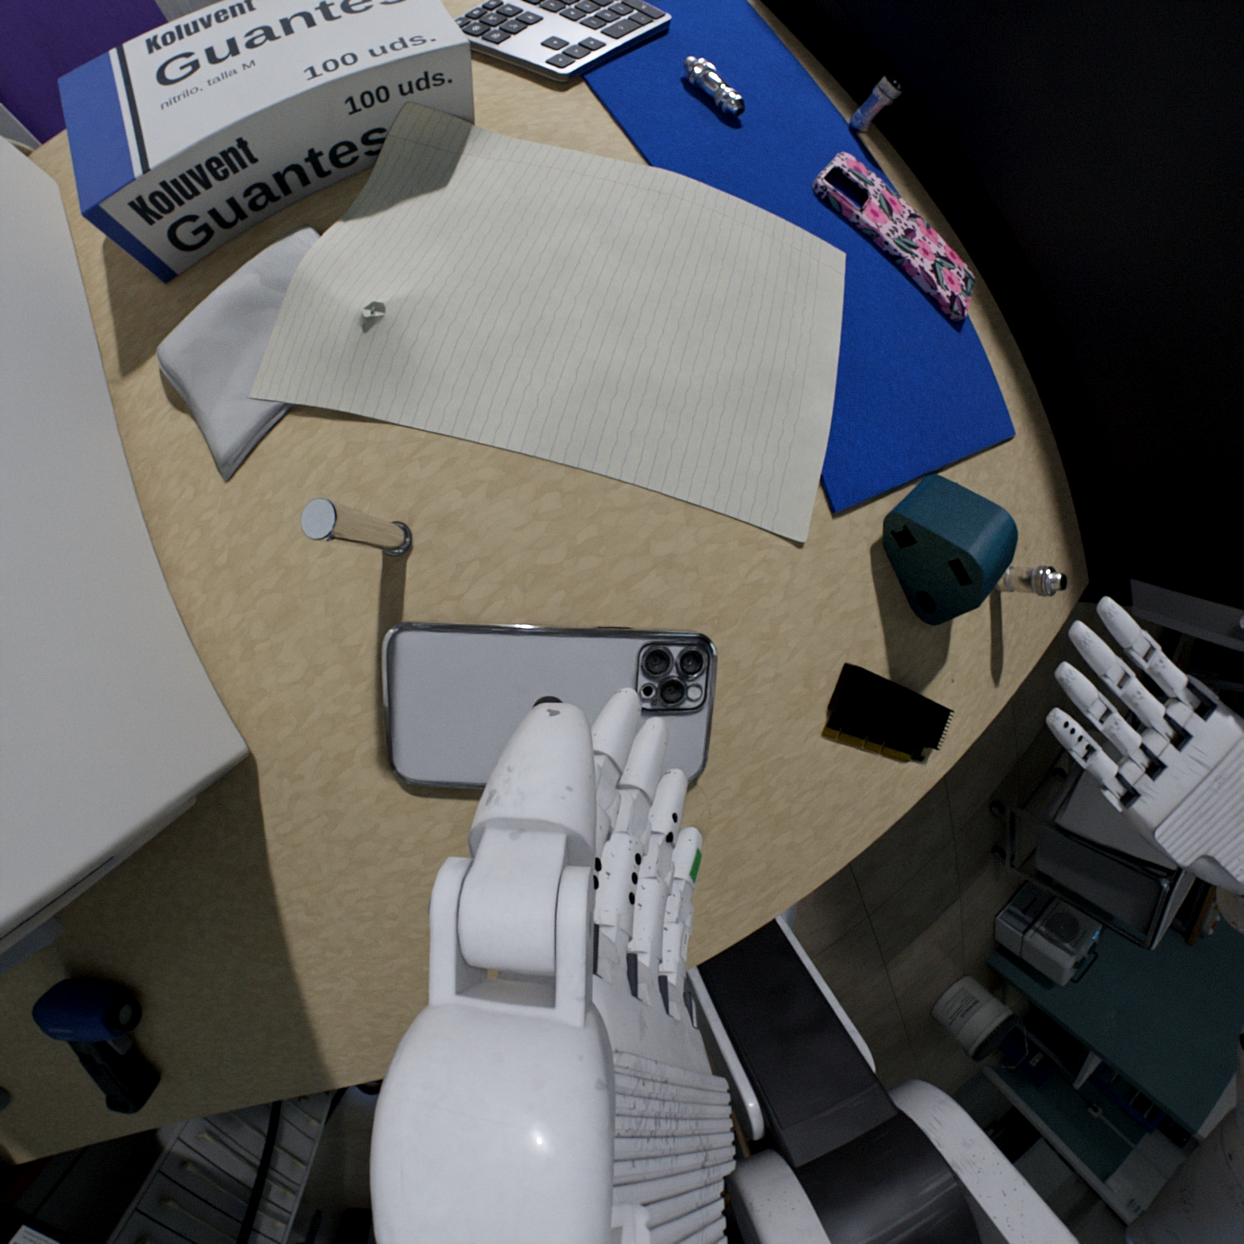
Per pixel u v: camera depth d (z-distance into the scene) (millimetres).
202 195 111
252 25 78
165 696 133
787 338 214
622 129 185
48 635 81
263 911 191
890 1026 1492
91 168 74
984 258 257
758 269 208
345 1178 1011
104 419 131
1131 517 253
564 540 208
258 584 180
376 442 187
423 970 214
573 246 192
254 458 173
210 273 148
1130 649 133
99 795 80
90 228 117
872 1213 127
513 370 195
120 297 133
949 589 207
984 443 252
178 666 150
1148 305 153
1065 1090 1516
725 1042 315
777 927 440
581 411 203
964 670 267
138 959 168
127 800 91
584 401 203
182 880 177
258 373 163
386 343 172
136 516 147
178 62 74
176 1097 175
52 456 95
